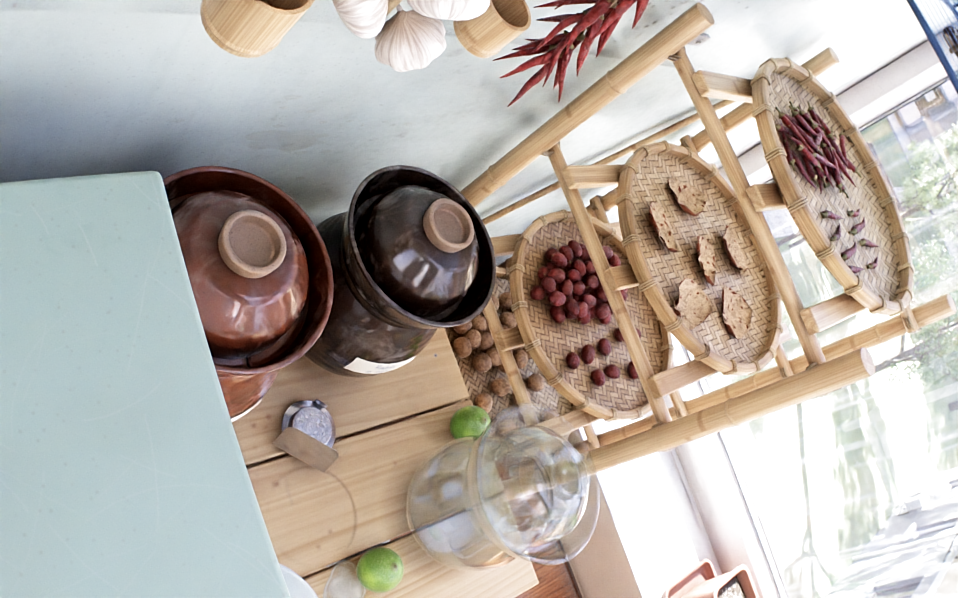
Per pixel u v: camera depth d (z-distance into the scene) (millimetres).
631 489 1646
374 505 941
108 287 405
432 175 877
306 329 699
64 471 355
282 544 849
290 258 657
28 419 353
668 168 1114
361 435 968
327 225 877
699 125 1269
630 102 1054
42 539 336
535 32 767
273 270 624
